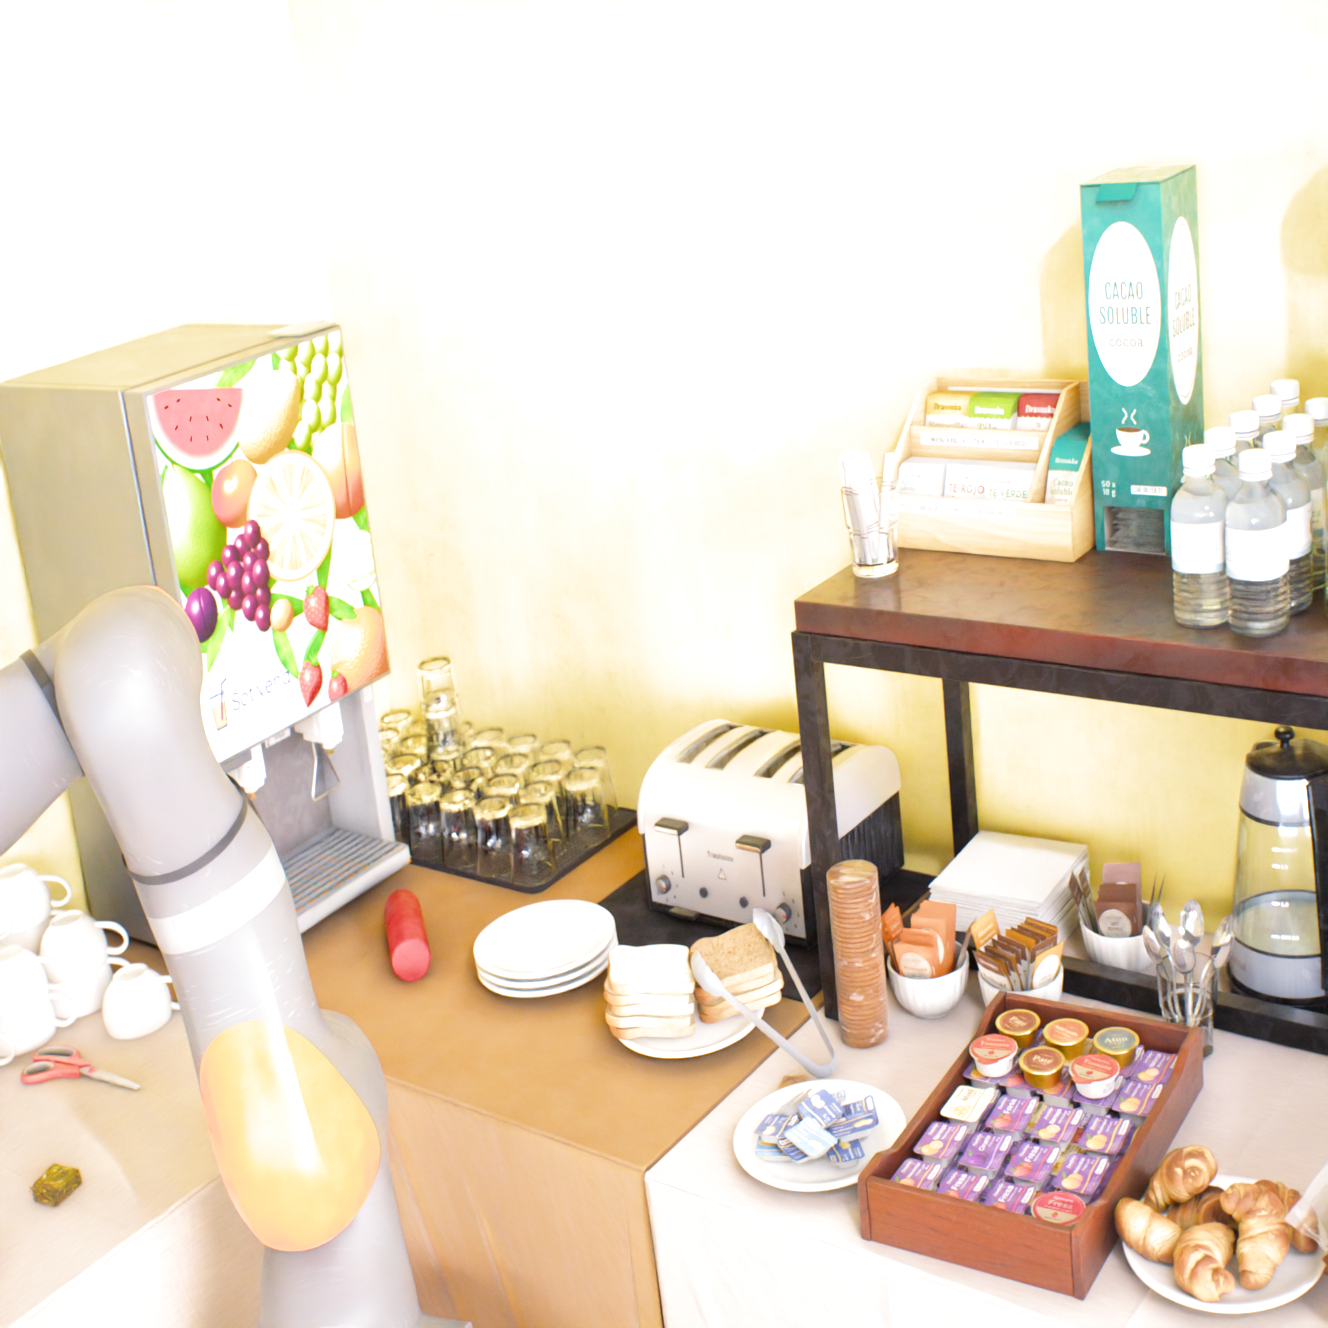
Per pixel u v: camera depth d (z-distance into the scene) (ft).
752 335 8.988
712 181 8.901
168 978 8.797
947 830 9.031
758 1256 6.882
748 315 8.973
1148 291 7.110
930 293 8.330
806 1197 6.886
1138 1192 6.574
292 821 9.896
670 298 9.237
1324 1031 7.170
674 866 8.810
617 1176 7.284
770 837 8.402
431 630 10.954
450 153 9.891
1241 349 7.521
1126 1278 6.245
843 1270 6.633
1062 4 7.610
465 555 10.613
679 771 8.829
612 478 9.777
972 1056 7.256
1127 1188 6.475
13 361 9.211
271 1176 6.002
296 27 10.358
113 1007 8.668
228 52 10.076
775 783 8.522
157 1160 7.734
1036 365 8.100
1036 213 7.917
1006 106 7.876
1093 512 7.541
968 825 8.653
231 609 8.767
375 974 8.901
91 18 9.407
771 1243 6.822
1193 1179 6.224
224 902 6.008
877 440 8.703
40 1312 6.965
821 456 8.922
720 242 8.964
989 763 8.782
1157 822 8.312
